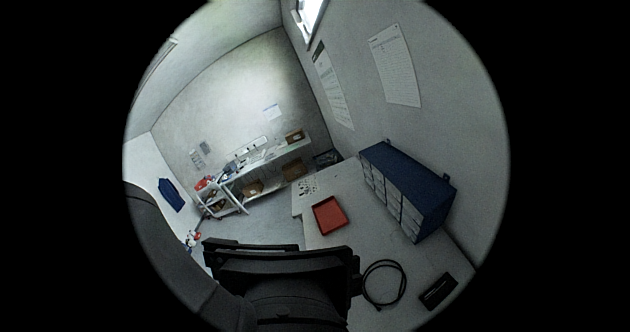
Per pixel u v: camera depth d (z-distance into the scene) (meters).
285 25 1.550
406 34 0.235
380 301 0.288
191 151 2.402
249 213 2.530
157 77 0.850
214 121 2.271
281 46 1.904
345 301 0.065
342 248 0.091
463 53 0.119
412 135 0.477
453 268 0.236
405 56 0.298
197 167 2.576
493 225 0.142
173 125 2.034
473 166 0.221
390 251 0.439
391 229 0.519
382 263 0.413
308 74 1.991
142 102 0.909
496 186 0.142
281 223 2.022
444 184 0.350
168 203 2.047
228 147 2.561
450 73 0.189
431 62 0.226
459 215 0.302
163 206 1.860
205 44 1.103
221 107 2.189
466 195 0.263
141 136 1.531
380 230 0.540
